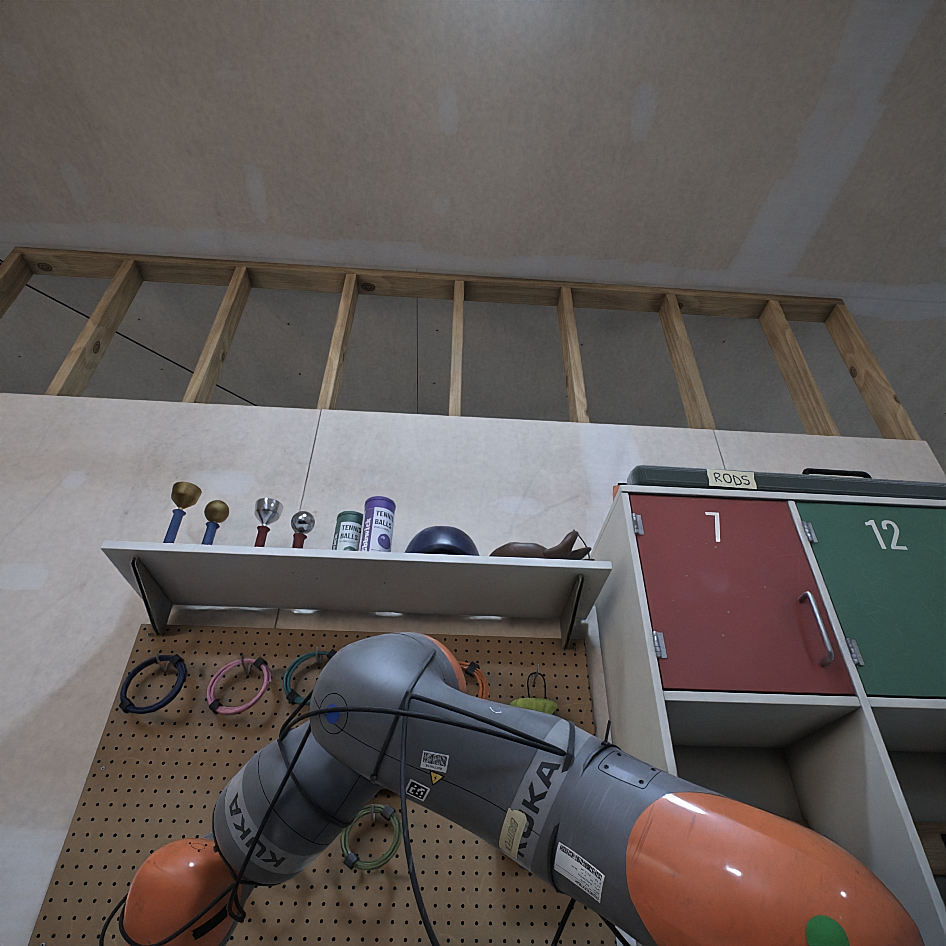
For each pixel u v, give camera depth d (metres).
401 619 1.494
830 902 0.428
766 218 2.174
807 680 1.140
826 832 1.199
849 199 2.116
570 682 1.407
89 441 1.753
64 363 1.946
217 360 2.059
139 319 2.553
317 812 0.680
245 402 2.942
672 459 1.859
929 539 1.353
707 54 1.775
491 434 1.870
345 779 0.701
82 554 1.541
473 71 1.815
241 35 1.748
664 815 0.510
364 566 1.303
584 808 0.540
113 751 1.258
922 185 2.074
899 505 1.404
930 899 0.946
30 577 1.495
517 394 2.882
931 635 1.213
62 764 1.257
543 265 2.332
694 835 0.487
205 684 1.350
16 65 1.813
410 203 2.141
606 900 0.507
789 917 0.426
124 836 1.172
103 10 1.704
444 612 1.481
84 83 1.850
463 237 2.243
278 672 1.376
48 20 1.724
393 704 0.592
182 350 2.685
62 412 1.810
